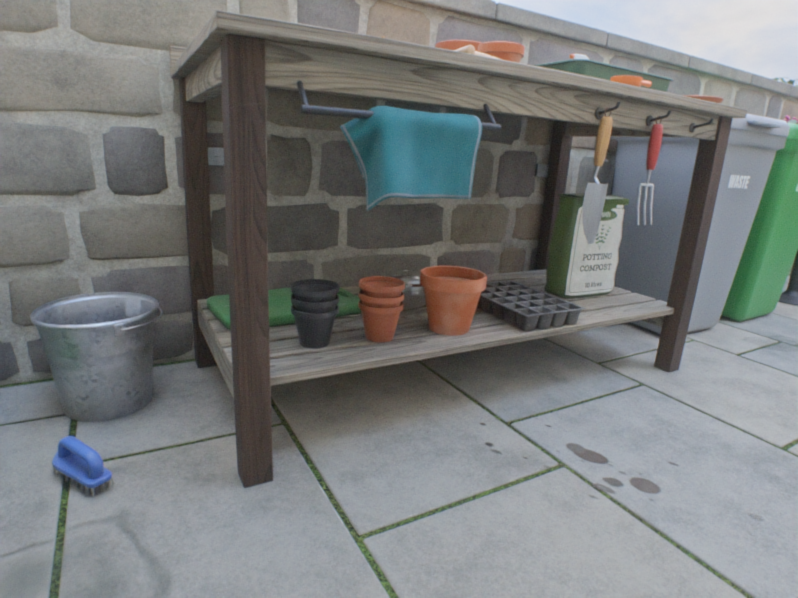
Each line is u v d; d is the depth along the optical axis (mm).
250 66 784
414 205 1804
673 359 1645
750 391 1541
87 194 1306
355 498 974
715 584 802
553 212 2046
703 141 1484
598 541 890
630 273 2080
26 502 899
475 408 1354
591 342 1905
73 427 1157
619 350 1836
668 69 2276
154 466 1031
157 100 1326
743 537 911
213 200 1468
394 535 883
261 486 992
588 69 1365
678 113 1340
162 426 1180
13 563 764
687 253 1562
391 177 867
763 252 2114
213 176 1442
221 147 1432
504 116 1888
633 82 1258
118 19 1227
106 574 760
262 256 876
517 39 1826
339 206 1668
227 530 870
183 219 1435
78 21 1193
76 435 1121
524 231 2094
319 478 1034
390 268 1821
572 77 1075
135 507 910
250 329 901
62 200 1282
